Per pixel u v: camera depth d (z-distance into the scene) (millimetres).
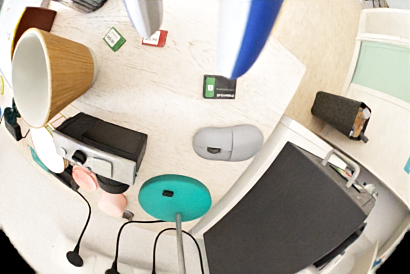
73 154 122
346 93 1085
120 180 147
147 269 171
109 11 155
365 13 800
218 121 226
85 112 191
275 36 926
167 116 213
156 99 203
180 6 170
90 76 153
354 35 1003
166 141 224
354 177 145
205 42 190
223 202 314
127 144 169
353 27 972
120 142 166
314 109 1101
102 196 212
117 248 174
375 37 705
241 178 306
